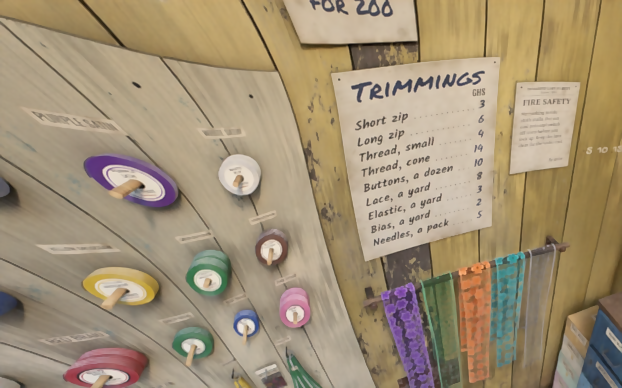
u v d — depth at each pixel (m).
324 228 0.914
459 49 0.748
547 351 1.994
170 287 0.729
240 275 0.819
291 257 0.888
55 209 0.580
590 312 1.831
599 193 1.385
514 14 0.736
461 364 1.697
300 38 0.566
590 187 1.340
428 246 1.170
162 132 0.564
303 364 1.166
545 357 2.026
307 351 1.141
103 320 0.711
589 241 1.556
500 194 1.173
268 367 1.063
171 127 0.564
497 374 1.907
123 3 0.494
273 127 0.638
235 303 0.859
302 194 0.788
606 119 1.140
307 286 0.984
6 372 0.714
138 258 0.664
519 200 1.229
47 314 0.670
